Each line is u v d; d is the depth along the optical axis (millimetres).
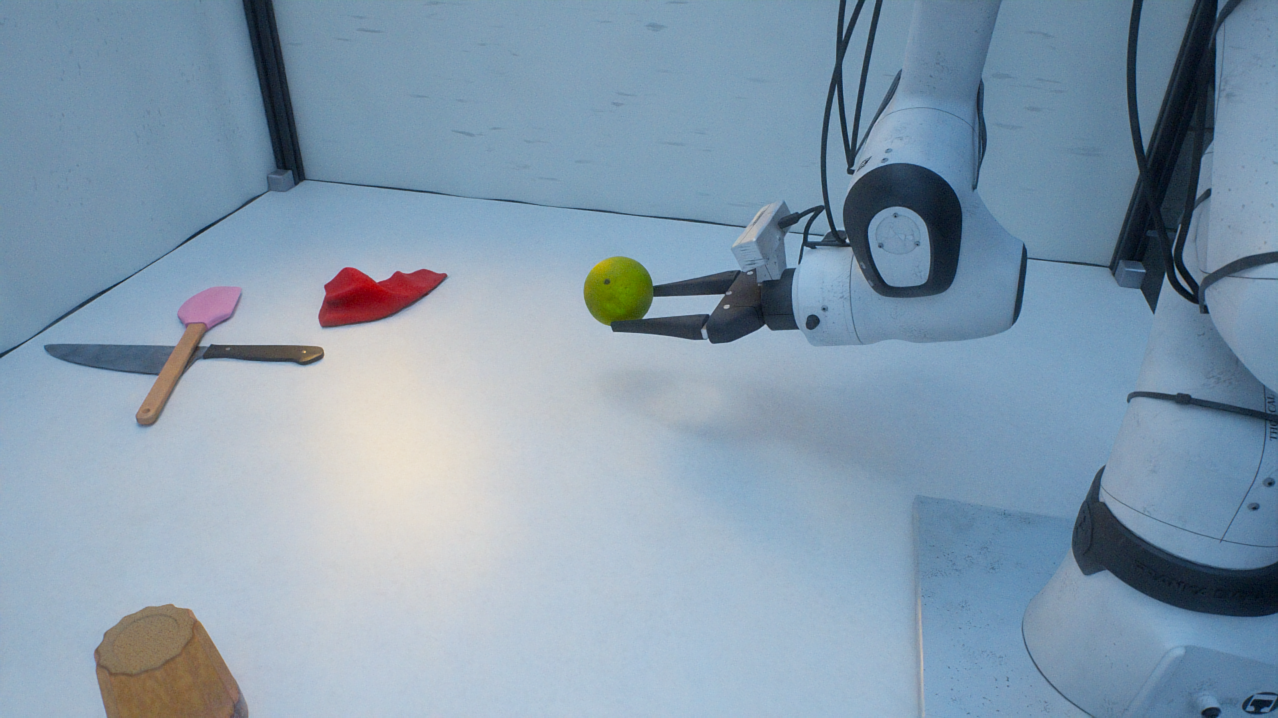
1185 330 537
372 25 1321
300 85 1395
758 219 793
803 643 676
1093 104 1142
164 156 1210
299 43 1360
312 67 1376
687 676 648
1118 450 569
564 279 1184
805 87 1214
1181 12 1067
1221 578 532
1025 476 848
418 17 1295
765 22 1184
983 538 754
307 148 1451
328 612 694
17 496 803
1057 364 1021
